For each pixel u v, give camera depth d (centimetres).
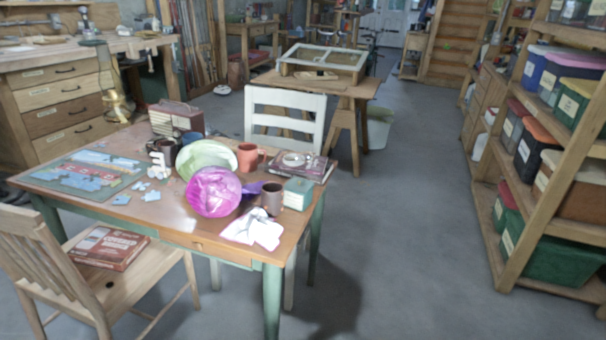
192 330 144.8
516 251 160.5
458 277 182.5
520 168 188.8
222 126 355.5
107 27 321.5
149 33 292.7
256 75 551.9
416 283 176.7
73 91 238.4
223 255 98.7
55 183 109.5
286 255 87.4
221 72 498.1
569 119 143.2
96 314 96.5
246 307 156.9
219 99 438.5
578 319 162.7
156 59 345.1
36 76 212.5
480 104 296.6
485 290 175.4
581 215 150.9
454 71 581.7
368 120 313.7
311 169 120.9
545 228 150.6
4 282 160.9
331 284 172.5
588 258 157.0
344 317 155.4
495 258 187.2
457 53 589.3
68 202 104.6
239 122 369.1
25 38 239.2
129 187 111.2
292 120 158.3
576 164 134.1
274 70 293.5
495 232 208.5
